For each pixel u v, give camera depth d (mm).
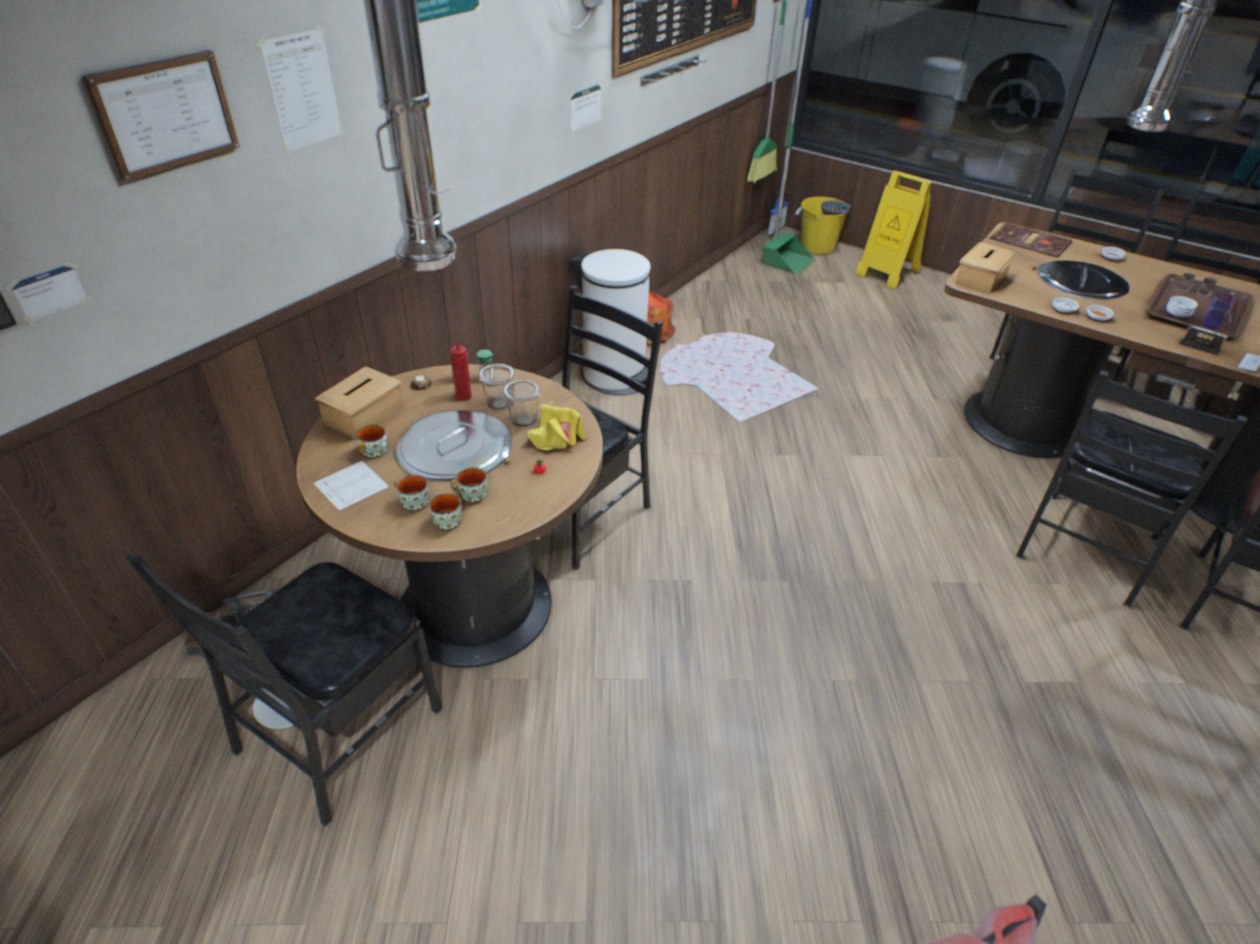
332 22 2456
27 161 1969
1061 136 4409
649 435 3787
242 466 2808
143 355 2376
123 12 2012
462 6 2815
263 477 2899
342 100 2580
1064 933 2198
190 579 2815
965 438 3829
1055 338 3446
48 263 2087
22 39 1874
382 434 2494
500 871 2278
